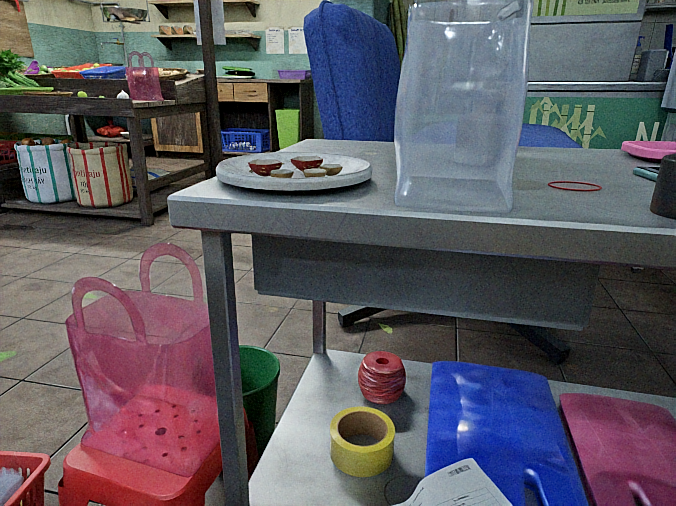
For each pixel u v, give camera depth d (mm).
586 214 417
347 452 707
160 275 2039
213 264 512
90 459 734
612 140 2045
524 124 1720
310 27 1338
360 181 500
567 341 1554
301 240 541
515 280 499
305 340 1541
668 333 1608
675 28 3925
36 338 1545
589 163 671
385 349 1493
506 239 407
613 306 1795
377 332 1593
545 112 2068
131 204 2923
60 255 2257
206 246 506
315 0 4482
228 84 4496
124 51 5059
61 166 2881
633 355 1478
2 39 4070
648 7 3751
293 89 4808
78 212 2791
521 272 495
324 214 438
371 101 1433
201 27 3026
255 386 1123
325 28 1320
